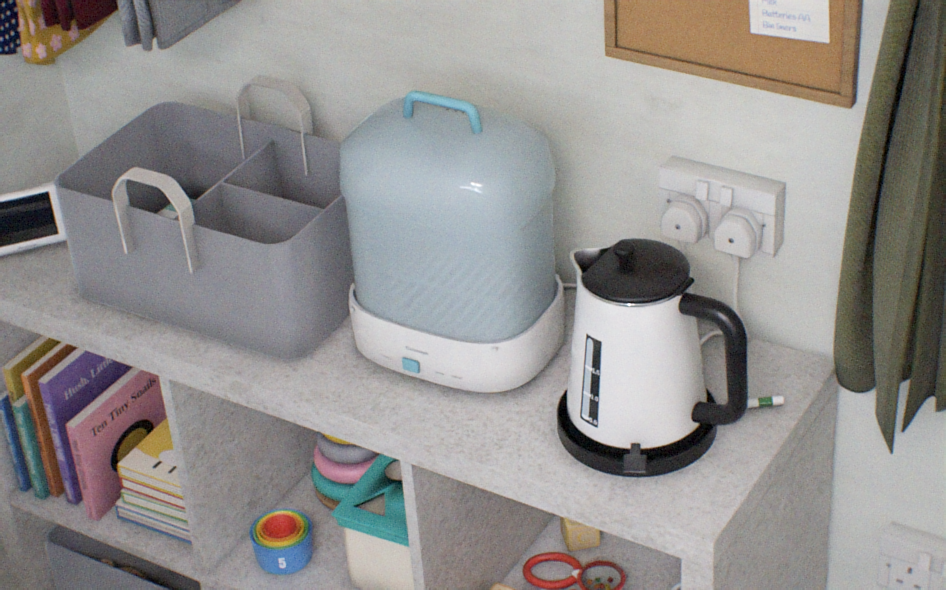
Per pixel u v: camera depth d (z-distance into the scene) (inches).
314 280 86.50
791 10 76.61
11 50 89.10
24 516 105.31
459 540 89.64
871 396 85.82
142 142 95.37
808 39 76.90
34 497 103.42
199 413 92.79
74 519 101.64
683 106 82.83
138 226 87.63
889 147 73.60
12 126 102.26
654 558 96.09
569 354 86.55
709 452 80.03
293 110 96.27
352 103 93.72
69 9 84.71
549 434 81.76
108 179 93.66
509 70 87.10
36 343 100.80
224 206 90.83
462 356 82.77
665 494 77.96
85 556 104.04
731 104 81.39
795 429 81.36
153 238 87.52
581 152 87.39
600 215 88.83
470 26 86.96
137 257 88.92
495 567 94.18
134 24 82.71
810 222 82.47
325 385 85.79
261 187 93.38
